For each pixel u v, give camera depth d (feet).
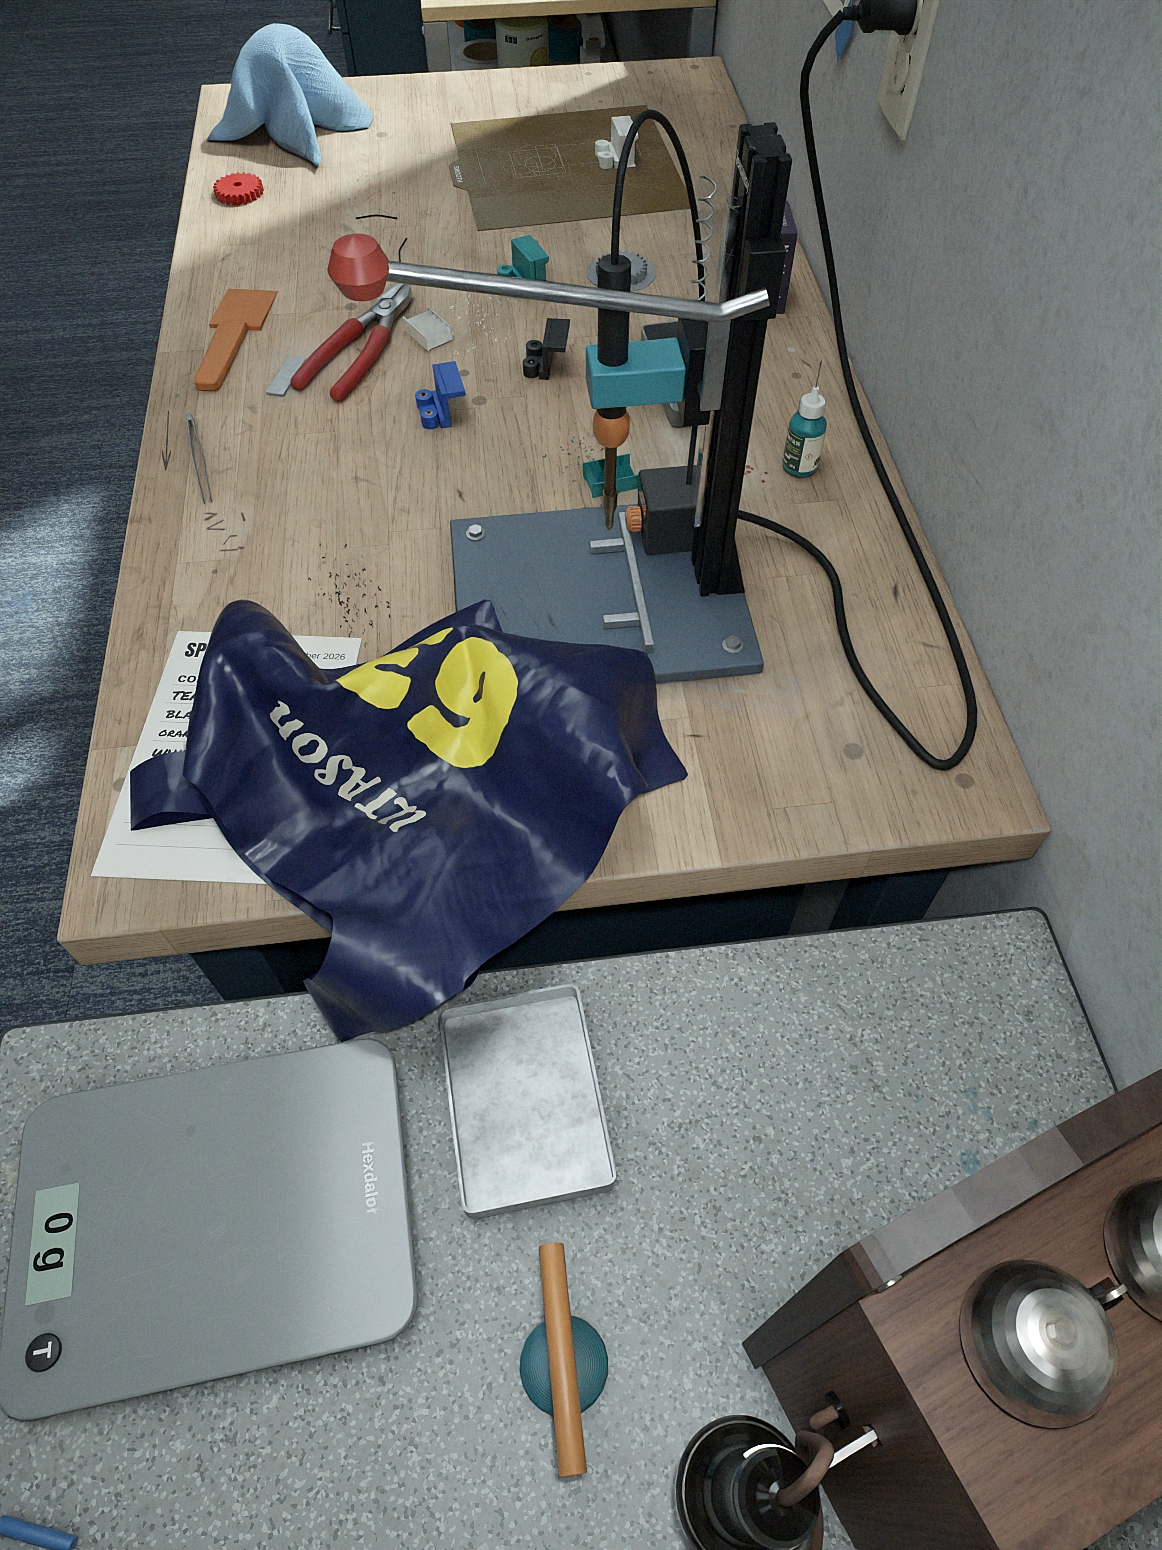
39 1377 1.810
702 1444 1.593
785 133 3.674
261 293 3.419
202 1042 2.199
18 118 9.823
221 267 3.507
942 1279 1.206
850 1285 1.153
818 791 2.351
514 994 2.195
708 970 2.288
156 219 8.859
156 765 2.309
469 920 2.076
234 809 2.194
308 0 11.276
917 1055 2.184
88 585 6.518
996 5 2.206
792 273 3.489
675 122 4.060
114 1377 1.810
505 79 4.257
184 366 3.209
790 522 2.831
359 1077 2.098
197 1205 1.964
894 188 2.810
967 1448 1.116
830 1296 1.242
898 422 2.943
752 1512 1.261
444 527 2.820
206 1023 2.222
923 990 2.263
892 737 2.434
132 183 9.182
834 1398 1.445
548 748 2.176
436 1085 2.148
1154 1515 1.751
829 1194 2.031
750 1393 1.847
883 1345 1.169
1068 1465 1.108
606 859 2.254
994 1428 1.126
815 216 3.453
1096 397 1.991
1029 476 2.265
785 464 2.922
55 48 10.630
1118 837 2.069
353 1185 1.984
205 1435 1.813
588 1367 1.842
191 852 2.261
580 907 2.321
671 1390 1.850
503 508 2.862
